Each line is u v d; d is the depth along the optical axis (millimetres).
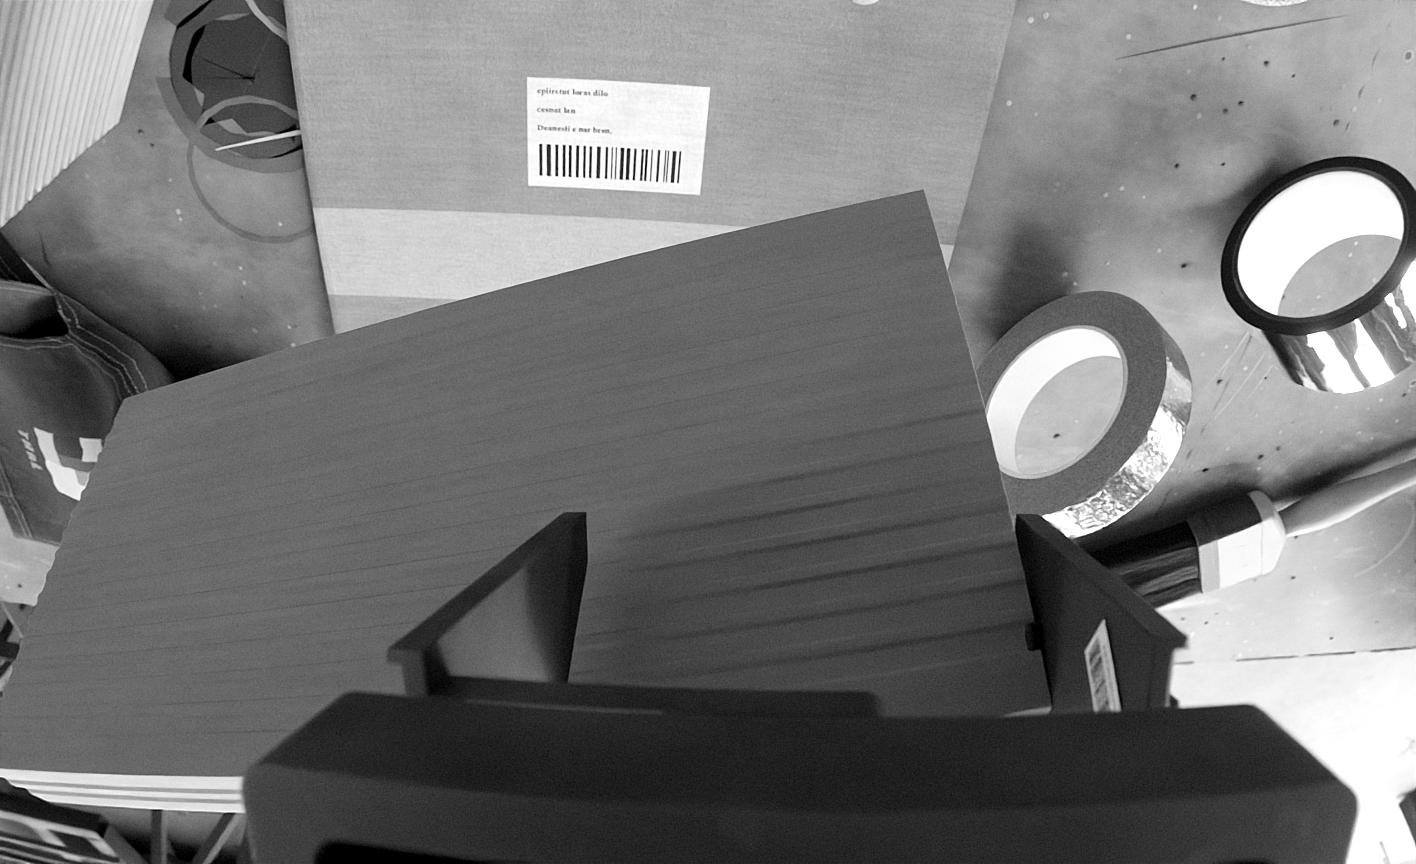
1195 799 64
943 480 170
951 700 143
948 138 374
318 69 343
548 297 240
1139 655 101
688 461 191
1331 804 63
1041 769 72
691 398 202
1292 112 363
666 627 167
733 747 79
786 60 350
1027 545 159
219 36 332
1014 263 420
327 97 352
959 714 141
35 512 518
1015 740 77
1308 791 63
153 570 222
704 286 225
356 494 215
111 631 211
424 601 188
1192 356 459
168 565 221
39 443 459
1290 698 2612
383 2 327
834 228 224
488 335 238
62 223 384
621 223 399
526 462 204
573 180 384
